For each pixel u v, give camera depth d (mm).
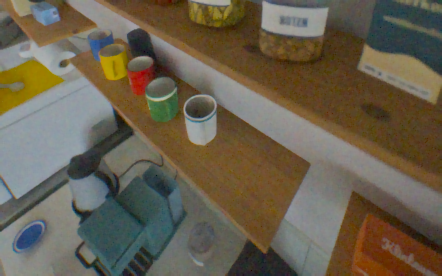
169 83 698
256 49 361
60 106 1036
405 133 236
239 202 493
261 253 641
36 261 827
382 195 479
